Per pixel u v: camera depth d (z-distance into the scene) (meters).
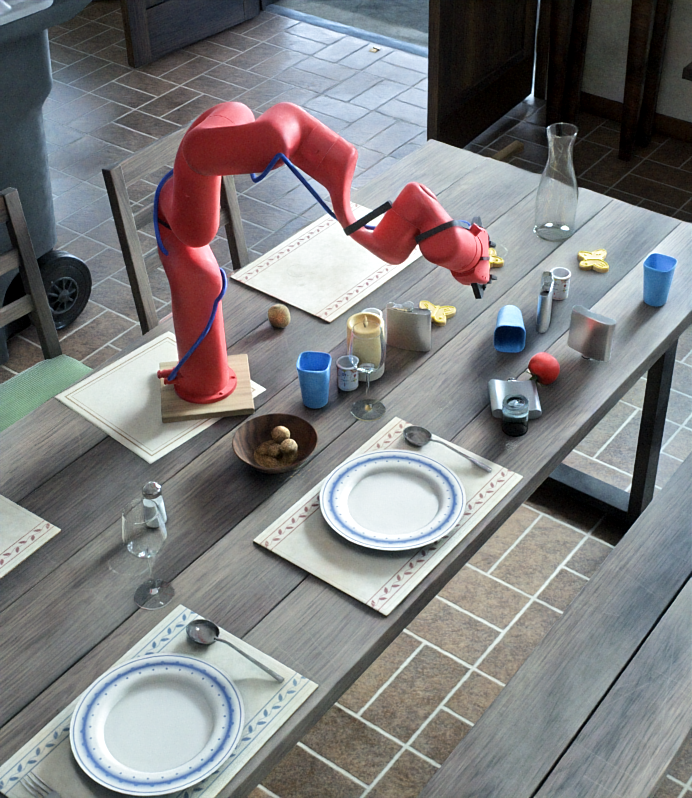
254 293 2.904
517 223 3.111
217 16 5.842
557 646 2.495
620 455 3.599
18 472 2.454
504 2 4.885
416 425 2.534
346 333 2.778
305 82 5.489
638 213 3.133
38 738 1.972
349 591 2.192
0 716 2.012
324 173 2.201
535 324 2.787
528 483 2.405
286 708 2.005
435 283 2.918
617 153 4.945
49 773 1.923
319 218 3.150
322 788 2.786
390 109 5.275
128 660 2.059
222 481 2.421
